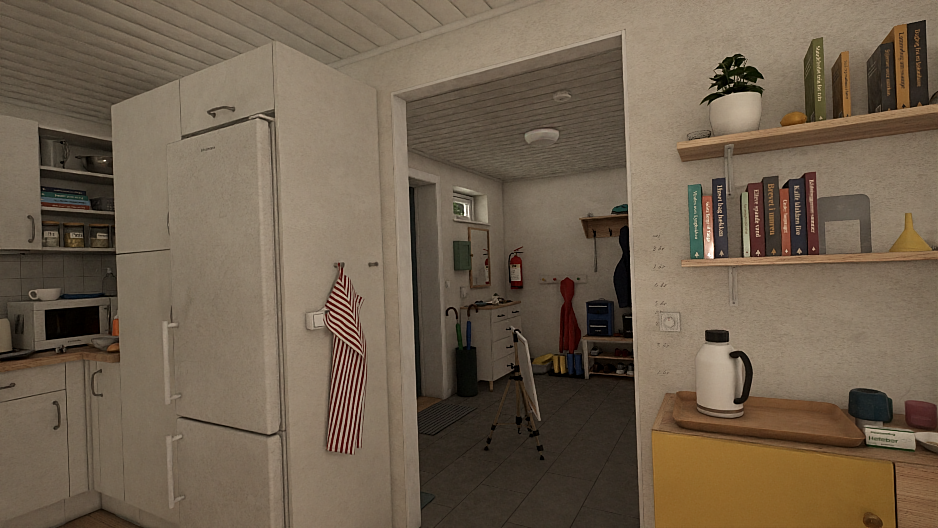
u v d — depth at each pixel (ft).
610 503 7.928
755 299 4.918
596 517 7.509
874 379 4.458
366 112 7.089
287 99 5.781
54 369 7.700
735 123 4.417
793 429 4.036
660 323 5.335
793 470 3.655
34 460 7.439
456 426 12.040
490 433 10.439
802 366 4.730
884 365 4.421
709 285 5.125
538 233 18.382
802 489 3.629
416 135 12.088
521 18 6.144
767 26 4.829
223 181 5.811
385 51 7.225
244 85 5.950
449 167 15.374
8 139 7.853
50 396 7.642
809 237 4.148
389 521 7.243
